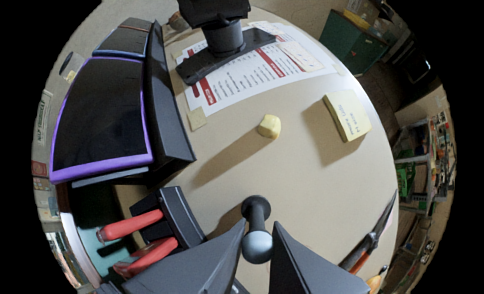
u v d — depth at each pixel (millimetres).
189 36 197
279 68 166
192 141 164
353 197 139
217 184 156
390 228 115
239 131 161
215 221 152
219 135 162
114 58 72
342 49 507
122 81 89
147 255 66
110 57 71
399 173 651
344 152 147
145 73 132
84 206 81
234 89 167
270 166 154
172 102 163
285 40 173
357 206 136
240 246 69
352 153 145
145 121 110
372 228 126
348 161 145
